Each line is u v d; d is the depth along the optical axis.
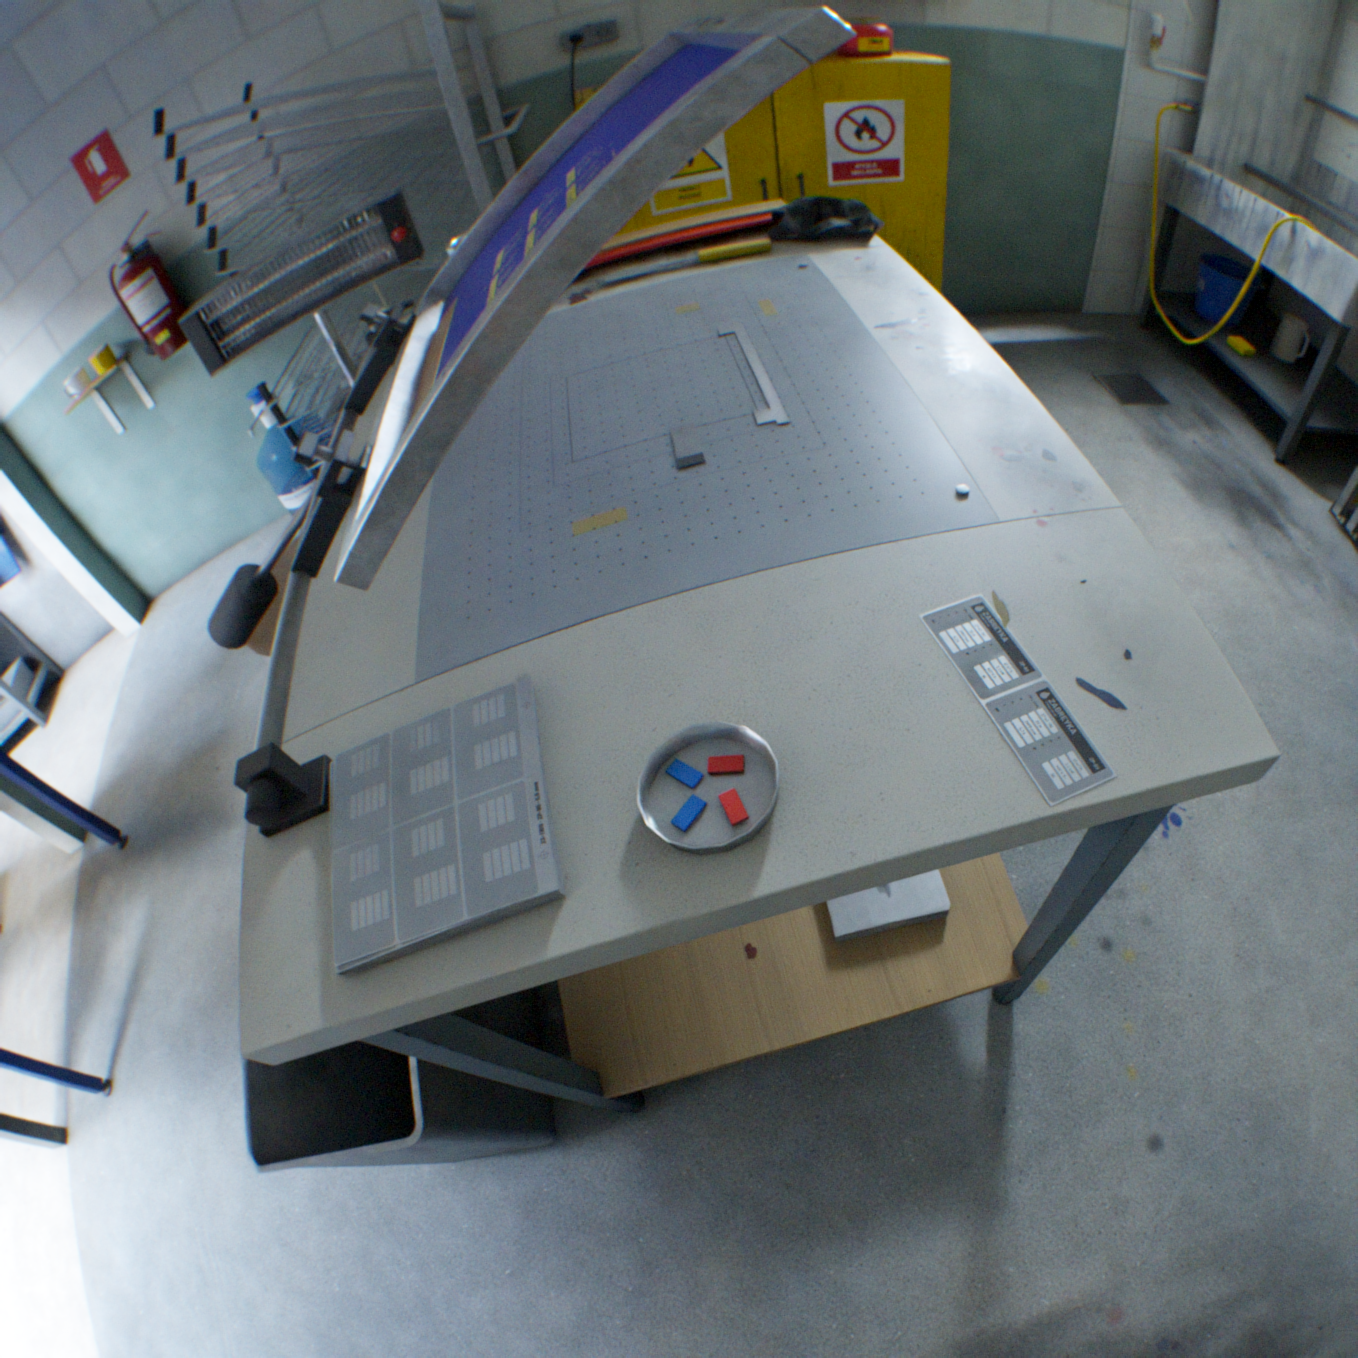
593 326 0.701
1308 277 1.255
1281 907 1.357
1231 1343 1.098
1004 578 0.527
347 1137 0.977
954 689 0.493
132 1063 1.300
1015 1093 1.262
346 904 0.439
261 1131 0.791
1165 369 1.996
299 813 0.468
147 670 1.742
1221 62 0.931
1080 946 1.344
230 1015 1.338
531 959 0.438
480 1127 0.947
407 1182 1.225
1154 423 1.872
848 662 0.502
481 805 0.459
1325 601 1.627
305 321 1.314
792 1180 1.225
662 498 0.570
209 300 0.632
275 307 0.744
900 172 1.234
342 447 0.427
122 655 1.795
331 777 0.474
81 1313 1.067
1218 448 1.838
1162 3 0.752
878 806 0.465
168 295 0.854
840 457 0.580
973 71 1.135
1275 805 1.431
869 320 0.673
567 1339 1.135
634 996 1.109
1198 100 1.162
